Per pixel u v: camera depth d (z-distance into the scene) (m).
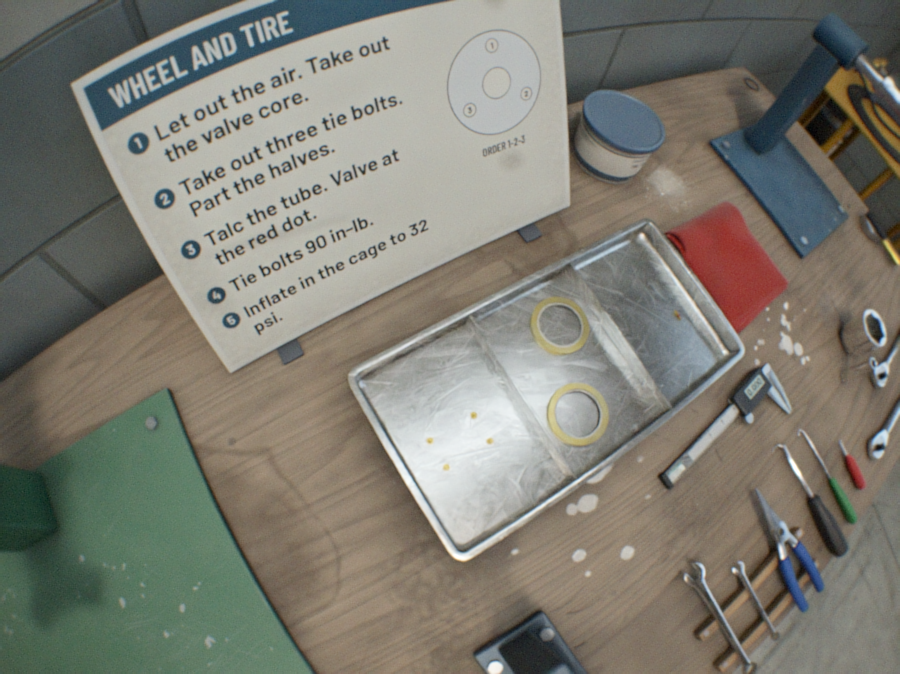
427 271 0.523
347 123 0.369
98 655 0.313
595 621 0.414
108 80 0.238
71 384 0.419
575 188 0.593
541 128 0.477
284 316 0.446
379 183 0.420
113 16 0.228
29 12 0.172
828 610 1.270
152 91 0.263
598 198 0.593
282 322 0.448
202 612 0.357
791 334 0.565
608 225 0.579
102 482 0.381
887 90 0.408
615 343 0.515
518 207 0.527
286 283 0.427
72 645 0.308
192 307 0.384
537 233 0.555
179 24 0.275
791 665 1.186
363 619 0.390
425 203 0.460
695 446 0.484
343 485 0.434
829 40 0.441
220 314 0.404
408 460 0.446
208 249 0.364
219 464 0.422
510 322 0.510
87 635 0.318
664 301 0.546
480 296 0.520
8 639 0.284
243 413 0.443
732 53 0.795
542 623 0.394
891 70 1.410
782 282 0.586
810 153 0.730
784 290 0.590
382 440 0.425
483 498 0.443
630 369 0.509
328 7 0.298
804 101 0.541
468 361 0.489
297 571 0.398
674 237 0.572
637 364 0.495
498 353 0.496
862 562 1.349
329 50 0.321
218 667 0.339
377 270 0.476
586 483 0.463
